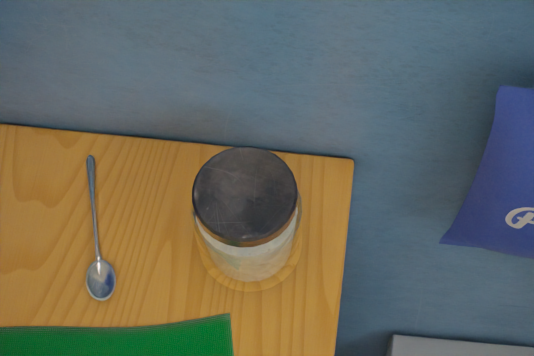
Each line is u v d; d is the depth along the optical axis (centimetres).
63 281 70.1
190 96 69.0
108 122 74.5
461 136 69.3
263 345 67.7
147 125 74.2
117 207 72.8
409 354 115.8
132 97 70.2
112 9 59.6
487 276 95.8
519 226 65.5
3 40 64.7
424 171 75.4
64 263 70.7
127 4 58.9
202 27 60.4
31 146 75.3
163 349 67.5
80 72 67.7
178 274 70.2
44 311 69.0
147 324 68.5
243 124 72.0
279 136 73.1
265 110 69.6
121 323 68.6
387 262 95.5
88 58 65.7
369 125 69.6
